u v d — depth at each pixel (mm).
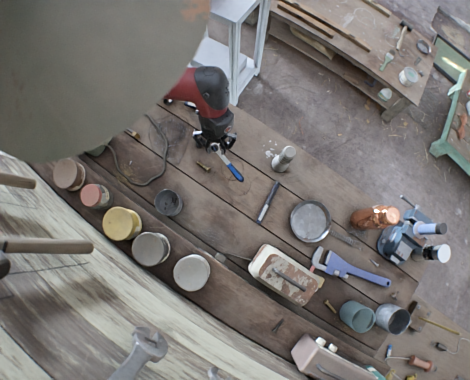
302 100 2057
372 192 1970
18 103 148
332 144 2014
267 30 1974
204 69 661
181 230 1038
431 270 1893
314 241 1010
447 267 1894
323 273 1019
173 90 678
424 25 2201
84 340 318
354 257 1027
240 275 1018
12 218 454
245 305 865
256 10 1981
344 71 1963
